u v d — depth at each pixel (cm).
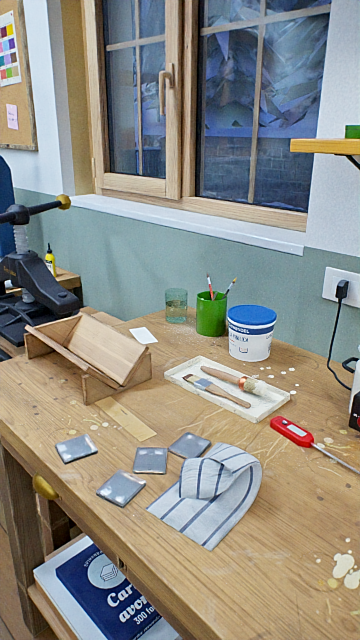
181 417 96.8
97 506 73.9
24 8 184.0
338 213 110.4
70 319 123.7
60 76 184.1
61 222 206.5
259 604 58.9
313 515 72.5
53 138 193.3
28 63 191.1
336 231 112.0
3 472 119.7
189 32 146.3
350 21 97.4
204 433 91.8
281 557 65.4
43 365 117.5
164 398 103.6
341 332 118.1
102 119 187.7
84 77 191.0
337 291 112.0
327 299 118.6
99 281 196.2
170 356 122.6
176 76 152.0
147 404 101.3
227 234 137.4
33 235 229.8
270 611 58.1
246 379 104.7
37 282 140.8
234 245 136.6
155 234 161.5
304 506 74.2
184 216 157.9
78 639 117.8
